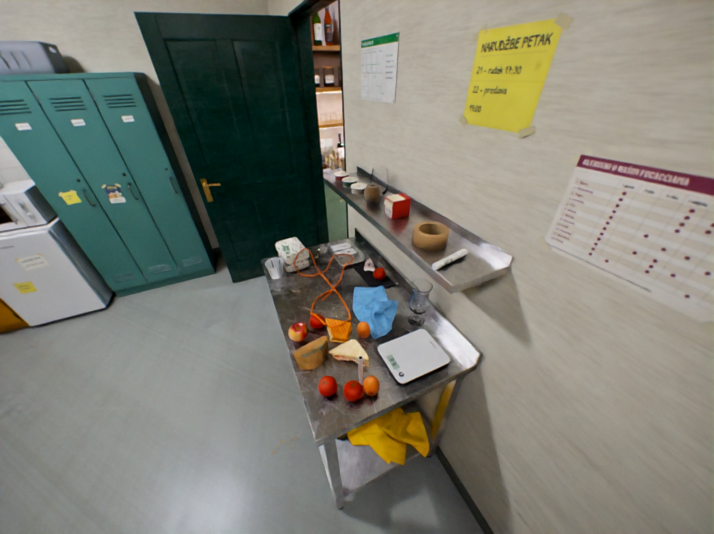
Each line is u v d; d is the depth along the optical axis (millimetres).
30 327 2375
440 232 849
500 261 759
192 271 2795
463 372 955
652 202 455
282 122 2172
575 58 500
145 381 1915
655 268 473
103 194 2163
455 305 1012
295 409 1723
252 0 2243
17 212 1992
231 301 2572
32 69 1739
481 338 928
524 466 897
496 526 1142
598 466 662
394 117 1058
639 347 524
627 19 428
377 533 1249
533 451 844
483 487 1156
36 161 1912
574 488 741
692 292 439
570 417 697
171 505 1353
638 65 430
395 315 1171
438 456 1474
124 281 2577
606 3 445
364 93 1211
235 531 1269
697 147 397
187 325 2338
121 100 1922
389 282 1351
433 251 811
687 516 524
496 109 665
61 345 2201
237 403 1766
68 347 2183
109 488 1417
